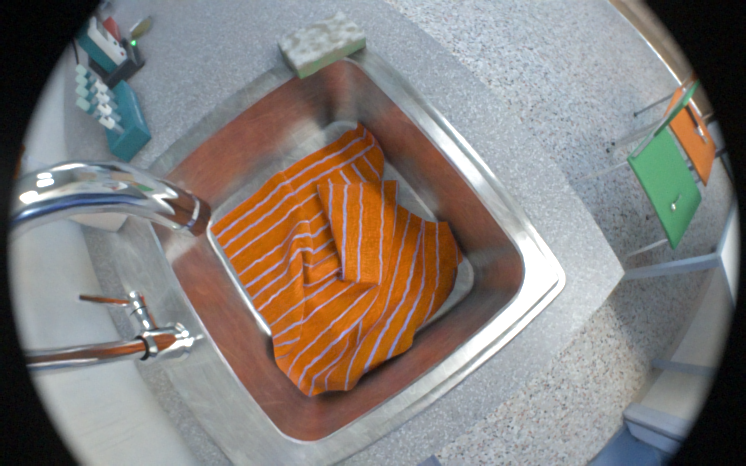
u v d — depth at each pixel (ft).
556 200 1.300
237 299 1.735
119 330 1.242
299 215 1.808
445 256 1.727
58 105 1.448
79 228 1.370
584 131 4.487
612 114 4.548
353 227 1.742
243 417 1.183
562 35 4.813
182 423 1.181
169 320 1.242
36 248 0.911
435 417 1.185
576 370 3.971
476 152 1.321
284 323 1.737
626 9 4.759
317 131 1.934
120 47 1.324
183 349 1.182
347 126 1.950
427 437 1.173
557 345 1.214
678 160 2.877
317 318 1.754
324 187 1.815
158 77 1.439
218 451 1.164
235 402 1.193
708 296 3.679
